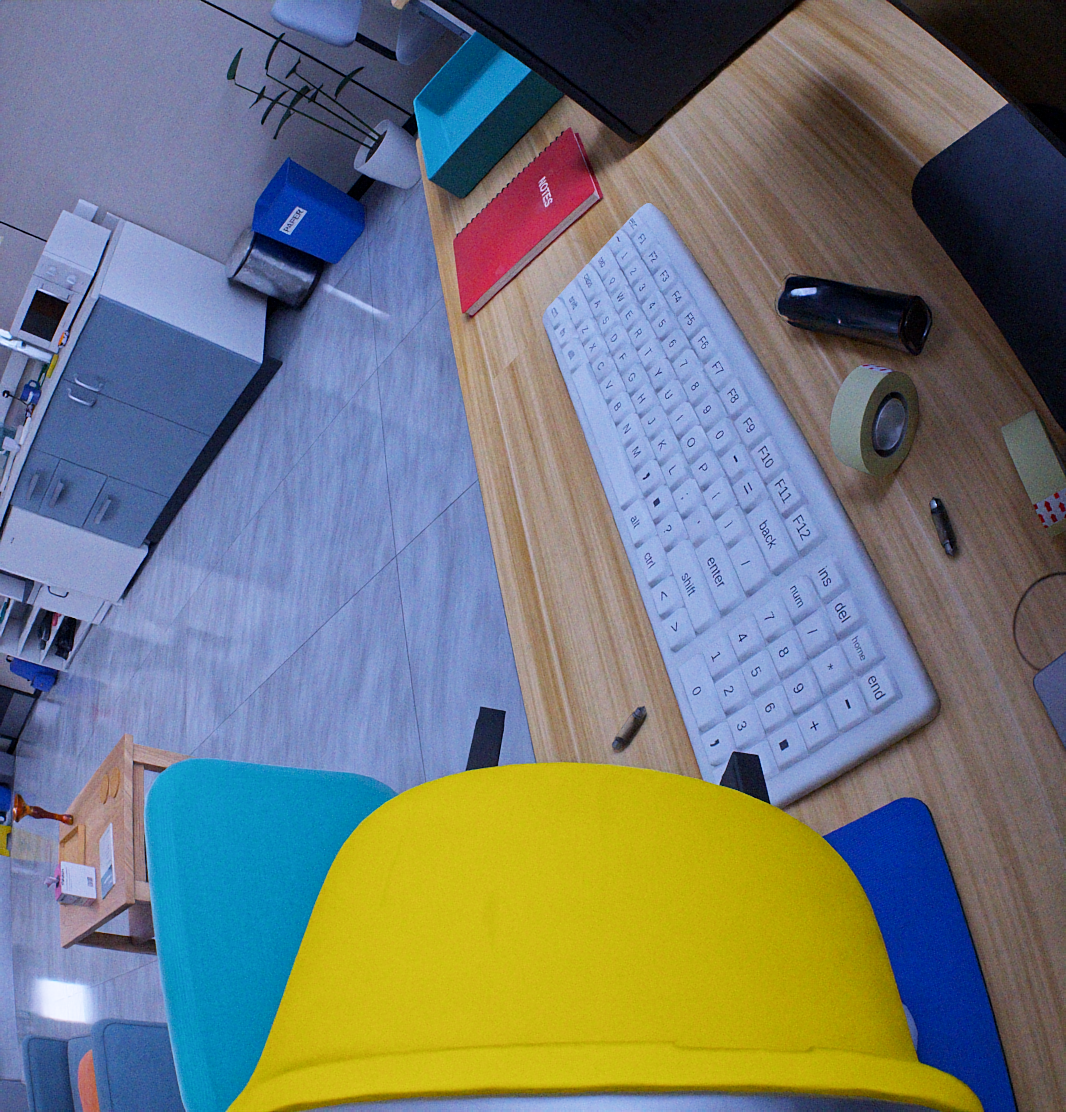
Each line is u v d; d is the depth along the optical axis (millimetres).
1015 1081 257
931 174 425
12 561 3853
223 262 3464
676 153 631
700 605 461
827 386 463
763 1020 62
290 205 2988
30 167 2780
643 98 630
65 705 5053
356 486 2500
